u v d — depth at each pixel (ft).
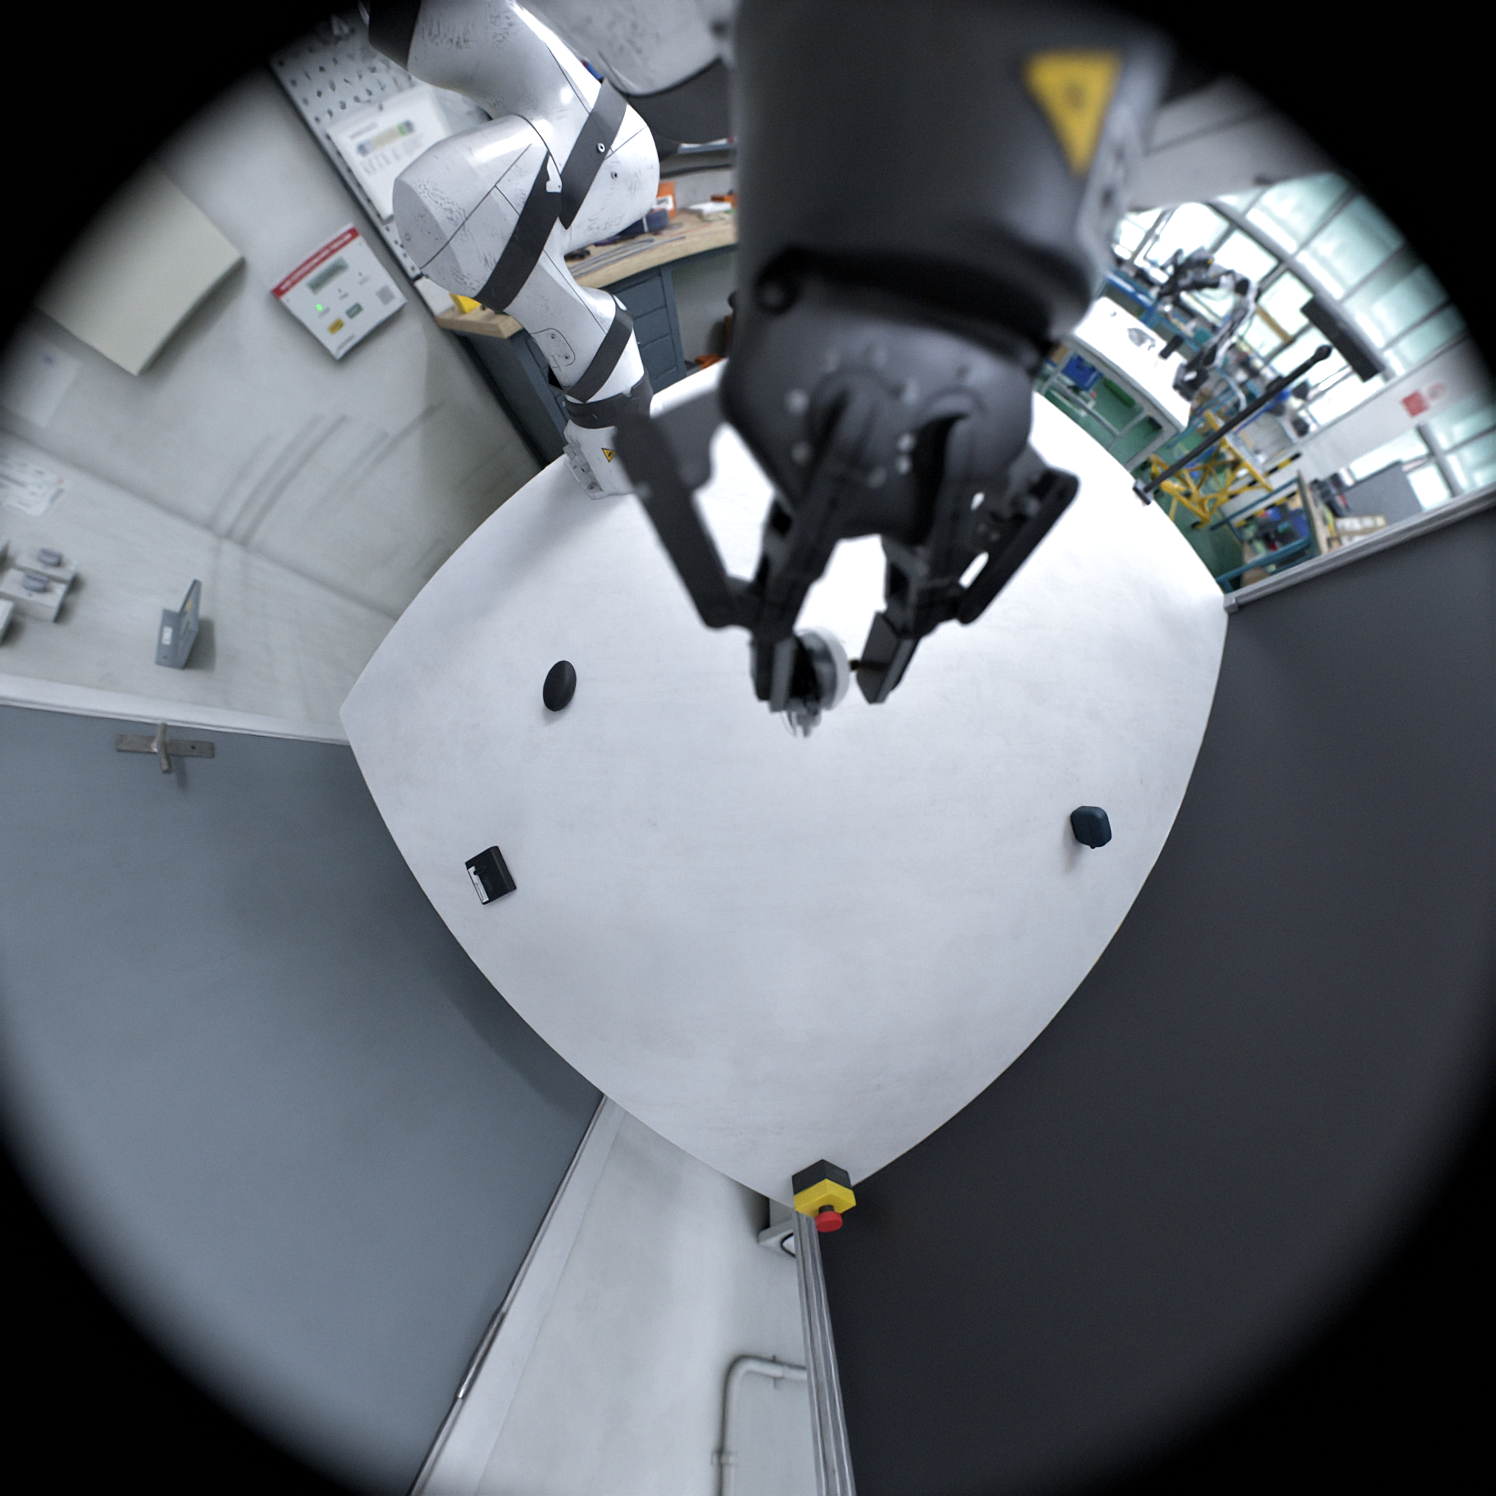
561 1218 0.703
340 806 1.484
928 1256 0.472
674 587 1.218
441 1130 0.741
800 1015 1.046
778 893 1.098
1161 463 3.696
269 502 1.364
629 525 1.259
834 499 0.195
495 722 1.192
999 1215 0.472
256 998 0.506
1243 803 0.710
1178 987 0.606
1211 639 1.120
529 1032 1.549
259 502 1.278
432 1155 0.628
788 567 0.234
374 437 1.842
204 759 0.719
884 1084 0.994
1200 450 0.735
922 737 1.132
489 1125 0.913
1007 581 0.264
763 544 0.289
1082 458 1.269
